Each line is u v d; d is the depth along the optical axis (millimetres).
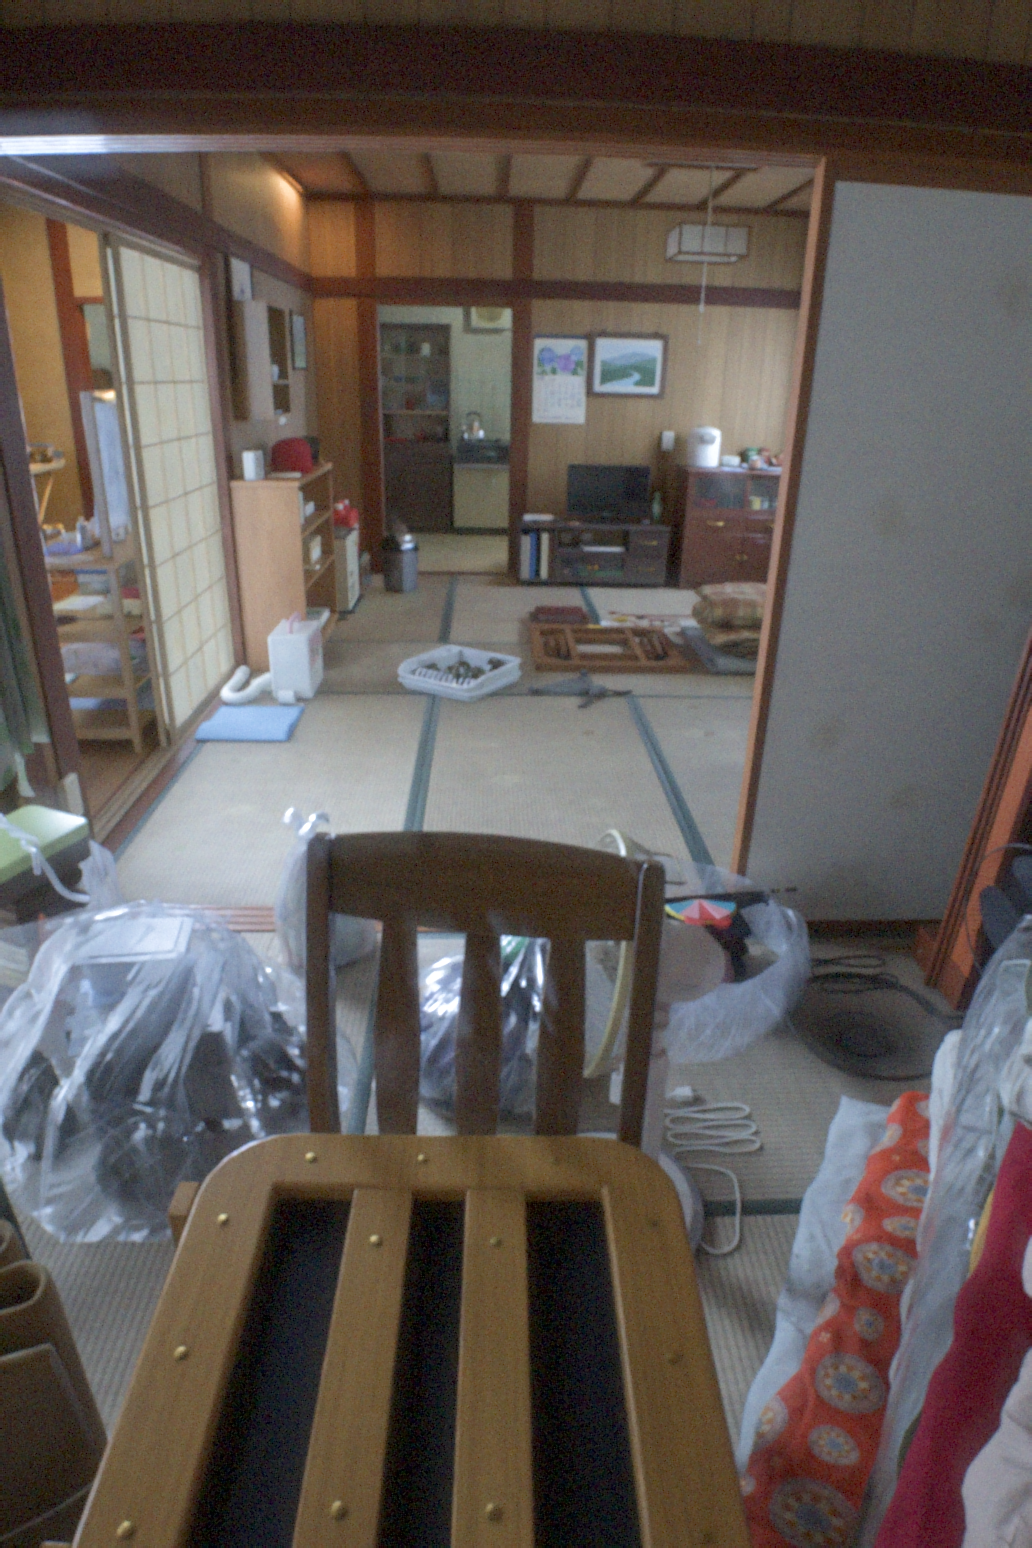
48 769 2330
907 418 1872
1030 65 1599
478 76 1571
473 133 1628
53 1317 816
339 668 4372
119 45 1527
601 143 1642
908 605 2037
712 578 6147
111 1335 1309
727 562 6103
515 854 1028
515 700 3999
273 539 4045
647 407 6061
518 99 1602
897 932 2370
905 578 2012
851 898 2350
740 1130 1728
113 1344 1296
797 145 1651
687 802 3079
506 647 4771
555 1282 852
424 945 2275
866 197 1701
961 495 1940
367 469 6155
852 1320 1130
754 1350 1318
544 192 5350
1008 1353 695
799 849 2285
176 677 3461
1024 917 1761
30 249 5526
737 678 4375
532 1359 781
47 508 6180
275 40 1535
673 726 3748
